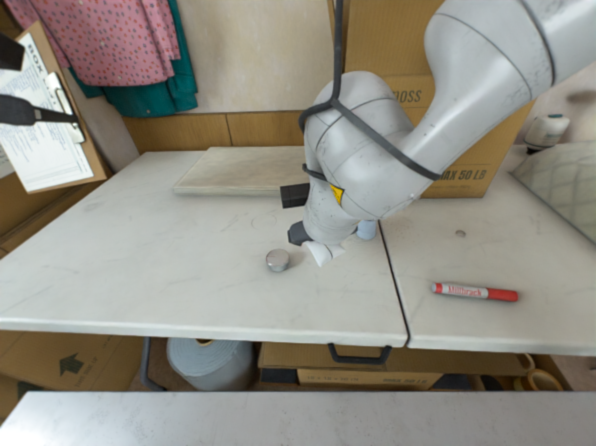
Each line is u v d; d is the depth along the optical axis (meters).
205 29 0.811
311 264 0.505
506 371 0.518
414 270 0.481
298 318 0.415
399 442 0.361
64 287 0.489
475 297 0.430
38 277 0.512
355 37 0.424
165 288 0.475
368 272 0.482
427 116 0.120
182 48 0.791
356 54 0.445
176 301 0.452
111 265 0.529
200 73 0.899
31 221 0.820
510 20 0.097
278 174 0.751
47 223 0.855
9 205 0.787
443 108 0.115
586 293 0.426
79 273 0.516
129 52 0.759
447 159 0.137
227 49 0.844
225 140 1.026
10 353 0.694
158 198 0.730
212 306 0.440
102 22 0.711
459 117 0.116
